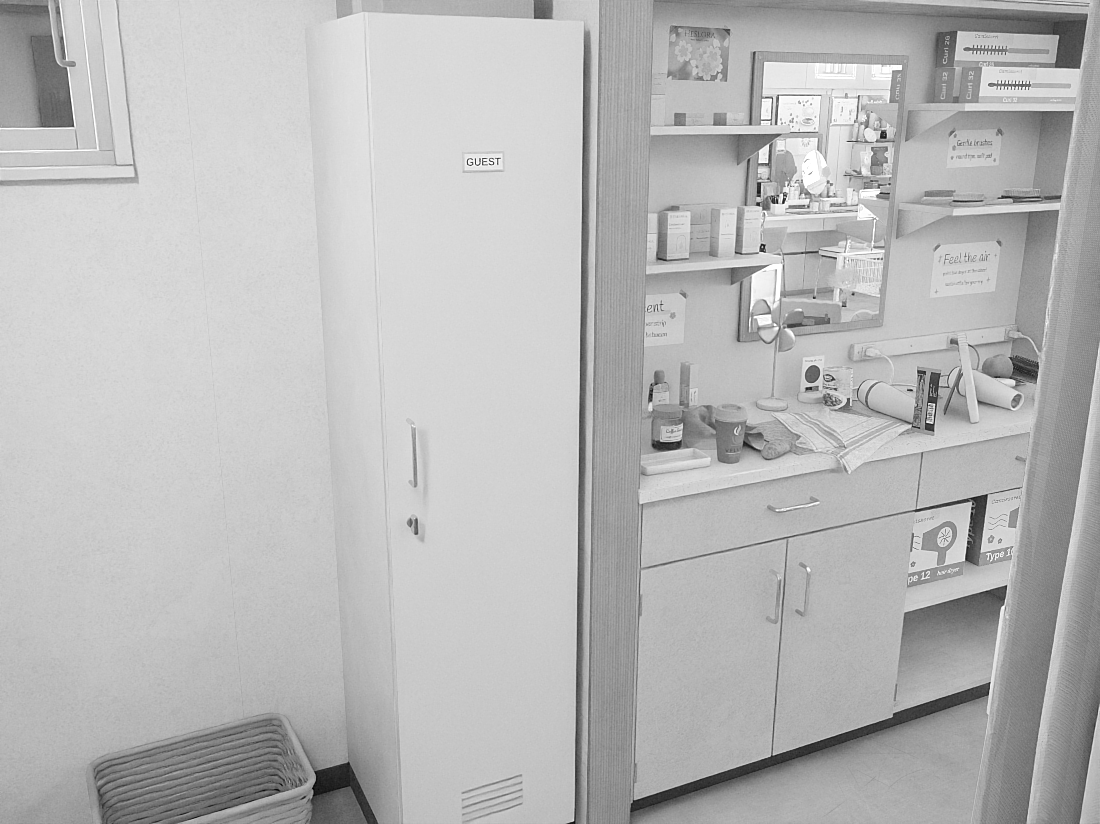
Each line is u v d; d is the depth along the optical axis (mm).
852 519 2424
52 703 2168
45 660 2139
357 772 2432
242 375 2166
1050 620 969
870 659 2577
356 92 1769
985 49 2700
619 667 2215
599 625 2162
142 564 2176
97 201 1963
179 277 2062
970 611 3203
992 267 3021
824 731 2571
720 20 2424
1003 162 2934
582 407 2078
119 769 2221
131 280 2024
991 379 2723
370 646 2160
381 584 2014
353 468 2110
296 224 2136
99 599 2155
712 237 2419
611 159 1899
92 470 2083
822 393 2762
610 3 1820
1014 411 2673
